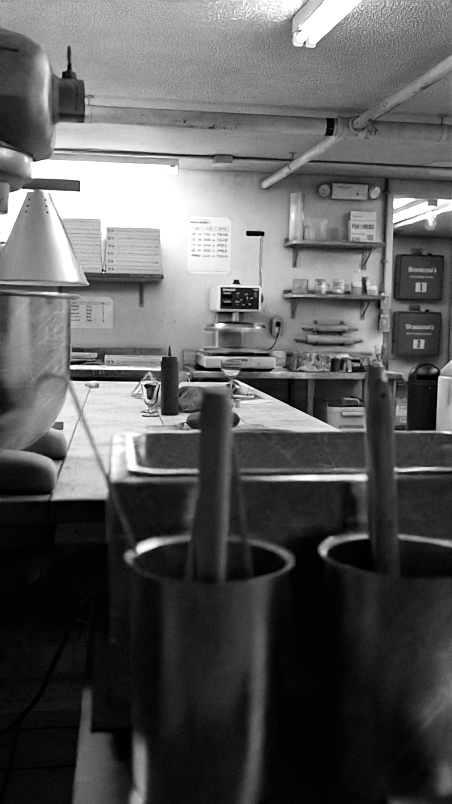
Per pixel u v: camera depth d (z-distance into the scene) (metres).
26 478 1.265
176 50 2.813
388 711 0.722
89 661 1.031
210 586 0.678
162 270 5.049
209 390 0.601
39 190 1.779
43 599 1.994
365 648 0.727
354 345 5.270
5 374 1.287
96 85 3.250
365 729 0.734
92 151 4.487
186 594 0.687
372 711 0.729
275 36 2.658
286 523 0.874
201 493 0.647
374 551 0.835
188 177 5.015
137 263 4.682
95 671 0.995
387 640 0.716
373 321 5.272
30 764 2.041
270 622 0.715
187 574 0.741
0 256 1.762
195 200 5.035
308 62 2.917
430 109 3.521
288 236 5.139
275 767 0.751
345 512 0.883
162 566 0.815
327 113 3.619
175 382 2.377
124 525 0.719
